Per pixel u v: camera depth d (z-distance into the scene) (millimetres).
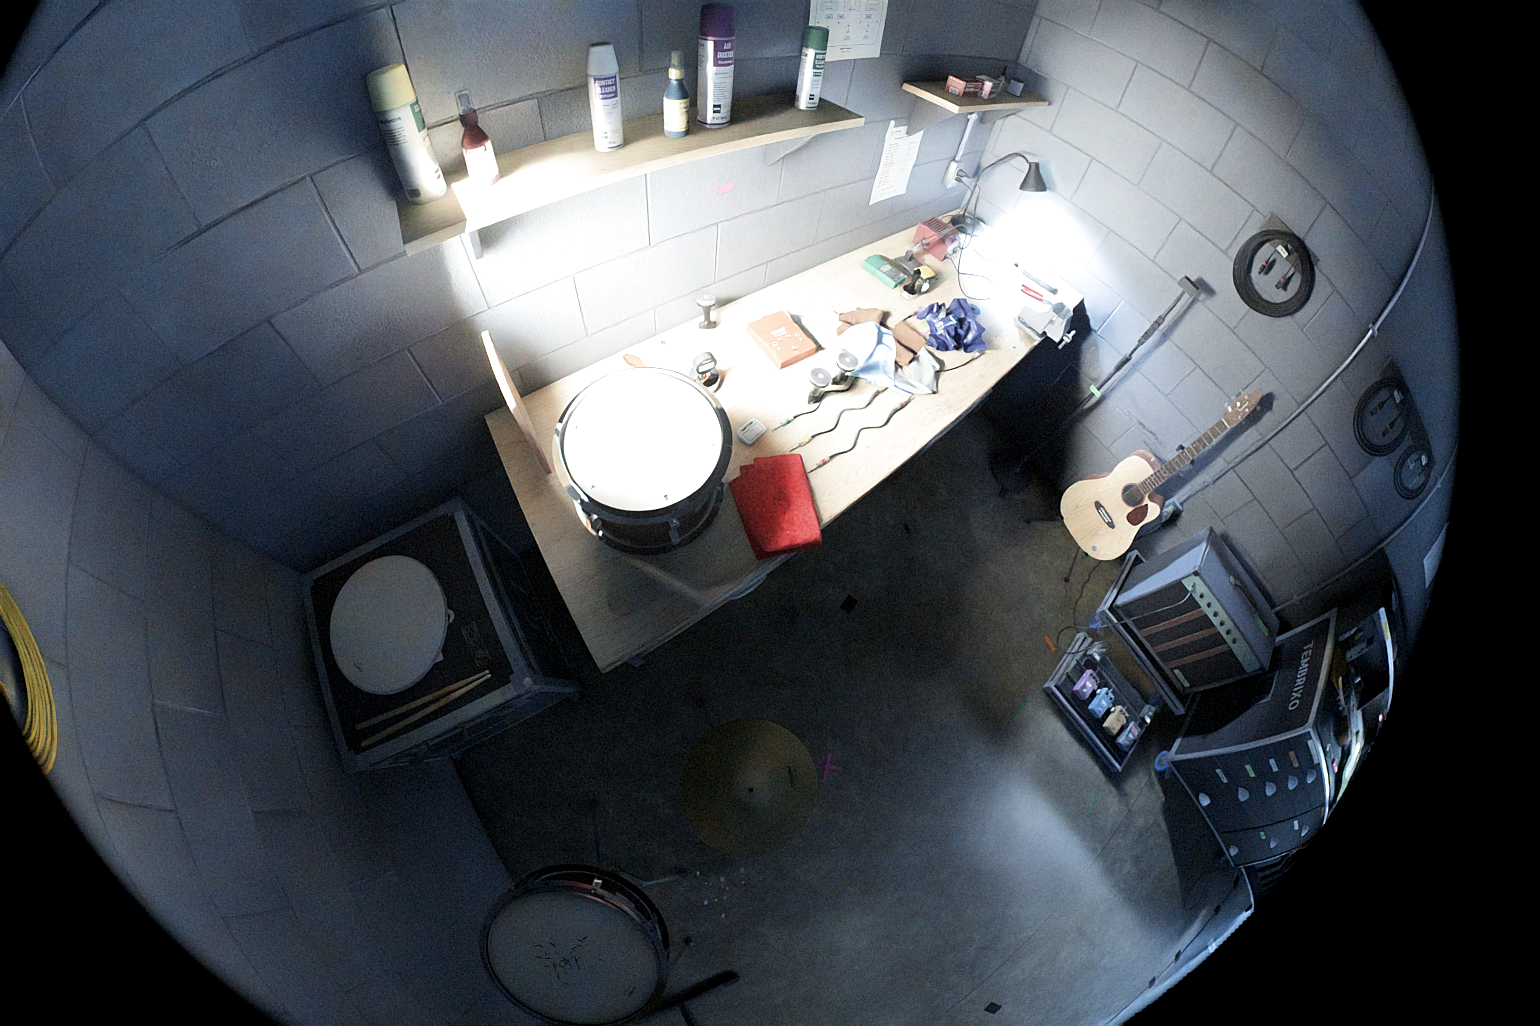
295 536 958
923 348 1275
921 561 1773
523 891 572
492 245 819
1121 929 569
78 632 248
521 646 1003
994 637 1549
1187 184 991
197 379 572
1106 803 1023
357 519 1071
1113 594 1431
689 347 1276
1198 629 1053
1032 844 996
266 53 375
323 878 429
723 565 902
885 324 1357
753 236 1243
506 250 845
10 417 210
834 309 1392
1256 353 942
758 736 976
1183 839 759
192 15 265
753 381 1206
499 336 980
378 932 418
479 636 961
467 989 439
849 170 1268
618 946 517
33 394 283
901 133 1272
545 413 1125
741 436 1079
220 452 682
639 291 1144
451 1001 368
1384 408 444
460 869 831
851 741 1343
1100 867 840
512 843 1078
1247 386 1002
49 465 300
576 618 823
